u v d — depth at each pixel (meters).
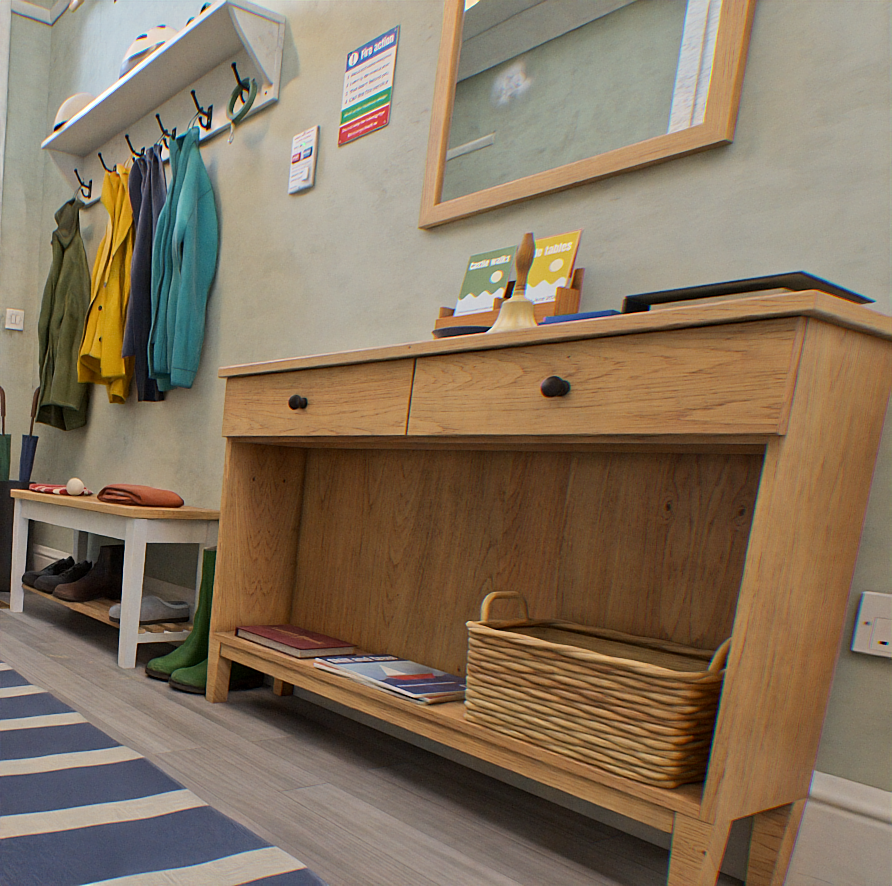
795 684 1.036
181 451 2.517
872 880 1.053
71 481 2.652
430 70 1.683
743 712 0.980
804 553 0.991
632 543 1.295
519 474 1.468
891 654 1.042
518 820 1.347
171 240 2.339
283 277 2.092
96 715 1.772
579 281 1.363
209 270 2.329
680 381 1.006
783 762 1.055
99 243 2.994
